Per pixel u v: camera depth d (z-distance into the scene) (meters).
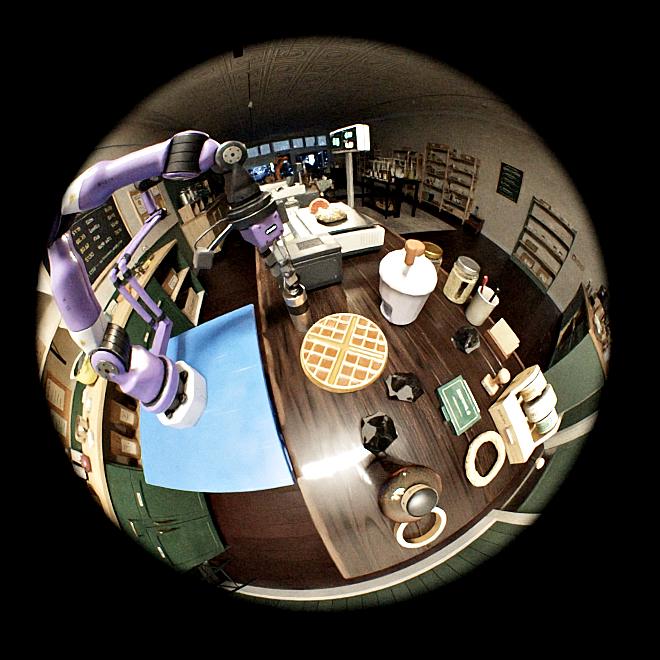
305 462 0.249
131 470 0.267
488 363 0.306
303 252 0.411
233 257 2.659
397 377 0.305
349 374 0.310
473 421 0.226
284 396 0.331
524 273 1.873
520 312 1.377
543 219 0.992
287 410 0.313
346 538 0.143
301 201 1.003
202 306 1.945
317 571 0.311
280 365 0.375
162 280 1.271
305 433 0.283
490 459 0.173
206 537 0.333
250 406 0.285
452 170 2.564
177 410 0.235
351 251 0.573
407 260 0.250
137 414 0.615
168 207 1.631
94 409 0.246
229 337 0.388
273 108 2.116
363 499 0.195
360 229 0.538
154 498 0.277
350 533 0.150
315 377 0.311
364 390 0.324
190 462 0.207
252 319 0.415
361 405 0.306
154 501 0.260
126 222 0.801
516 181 1.142
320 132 5.978
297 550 0.463
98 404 0.269
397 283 0.304
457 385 0.279
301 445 0.269
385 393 0.314
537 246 1.433
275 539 0.522
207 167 0.108
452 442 0.227
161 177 0.204
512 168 1.019
